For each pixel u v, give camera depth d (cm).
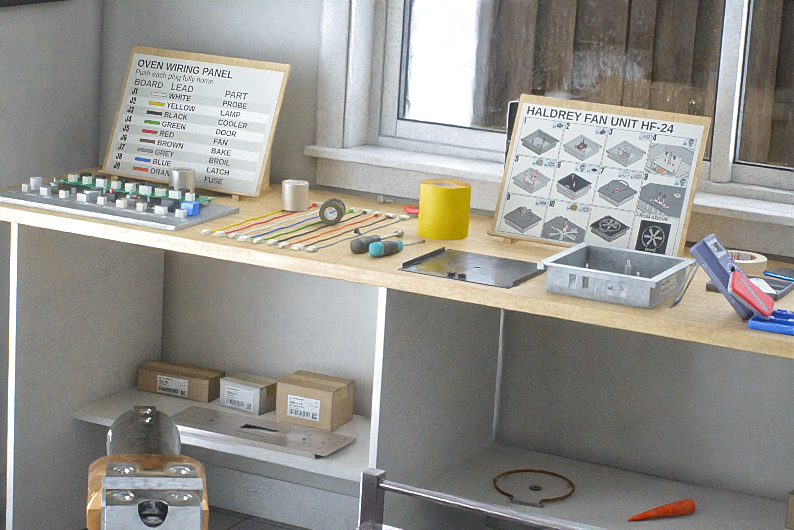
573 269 396.1
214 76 483.5
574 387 470.2
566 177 442.4
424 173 476.5
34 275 464.3
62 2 494.7
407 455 438.0
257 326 506.4
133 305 503.9
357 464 460.4
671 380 459.1
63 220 443.4
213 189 475.4
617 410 466.4
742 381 451.5
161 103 487.9
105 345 495.3
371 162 478.7
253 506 515.0
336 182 487.6
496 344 474.0
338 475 456.2
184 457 416.7
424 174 476.6
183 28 500.9
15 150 486.8
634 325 387.4
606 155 439.8
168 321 518.2
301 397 484.1
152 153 486.0
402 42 487.1
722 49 451.6
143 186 460.8
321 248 427.9
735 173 459.0
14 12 478.2
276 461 463.0
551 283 400.4
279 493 510.8
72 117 505.8
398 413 430.5
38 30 487.7
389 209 473.0
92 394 493.4
